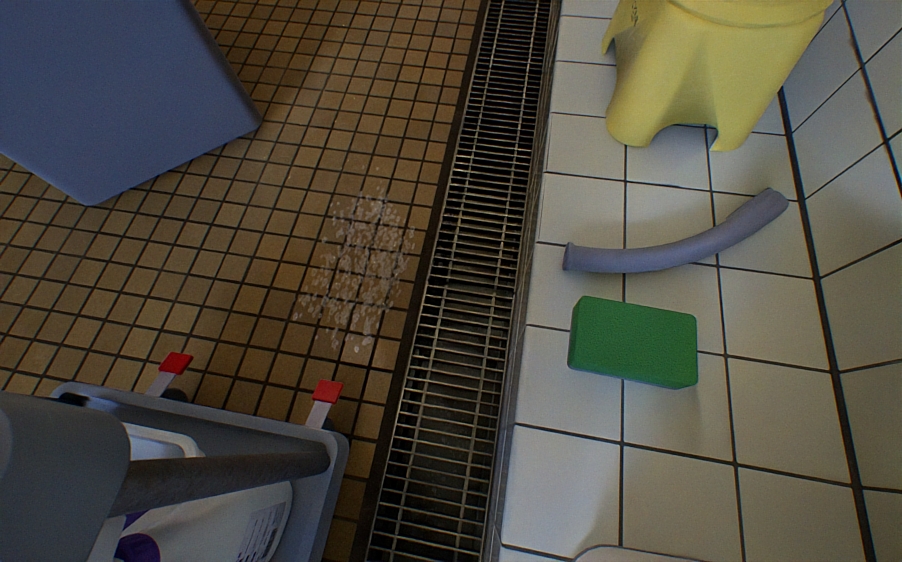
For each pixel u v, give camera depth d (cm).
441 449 61.4
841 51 43.8
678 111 45.2
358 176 73.7
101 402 46.2
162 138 68.1
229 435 44.5
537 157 63.8
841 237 40.1
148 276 66.6
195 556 28.4
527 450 37.0
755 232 44.9
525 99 80.6
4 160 77.2
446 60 85.2
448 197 73.3
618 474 35.9
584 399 38.6
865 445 34.5
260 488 36.0
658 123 46.9
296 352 60.9
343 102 81.1
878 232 36.3
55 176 63.4
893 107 36.7
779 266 43.1
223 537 30.7
